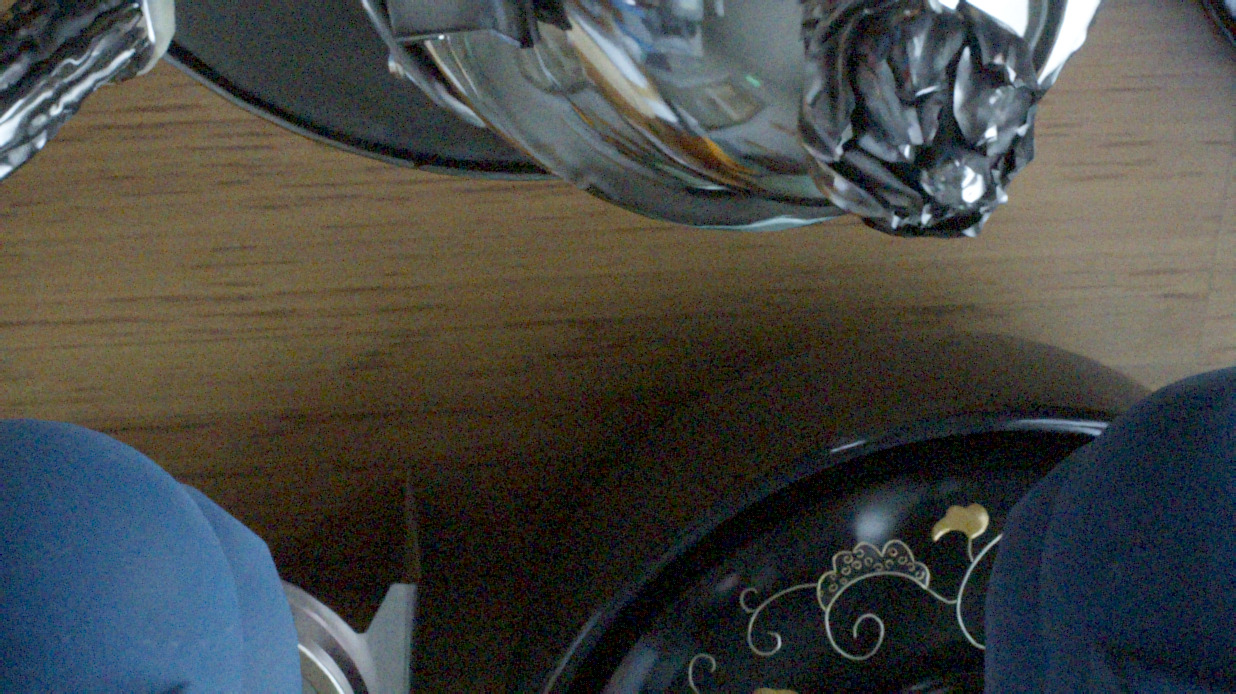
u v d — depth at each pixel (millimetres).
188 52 412
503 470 580
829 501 510
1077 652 129
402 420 570
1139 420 129
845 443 509
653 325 570
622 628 521
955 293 580
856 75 260
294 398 563
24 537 125
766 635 508
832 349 541
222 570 130
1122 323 590
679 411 581
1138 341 593
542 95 308
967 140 257
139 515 127
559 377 572
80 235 539
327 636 544
